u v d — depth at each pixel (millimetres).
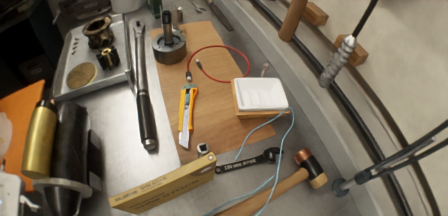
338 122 412
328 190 366
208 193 346
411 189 233
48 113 223
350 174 358
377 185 316
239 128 435
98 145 357
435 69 163
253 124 445
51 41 1262
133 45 563
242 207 313
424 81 185
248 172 379
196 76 510
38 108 212
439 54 151
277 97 455
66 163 234
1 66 931
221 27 657
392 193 277
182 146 395
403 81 222
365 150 344
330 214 334
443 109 159
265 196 328
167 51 488
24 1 830
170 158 377
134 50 549
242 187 360
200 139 409
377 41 251
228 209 313
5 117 308
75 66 479
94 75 472
